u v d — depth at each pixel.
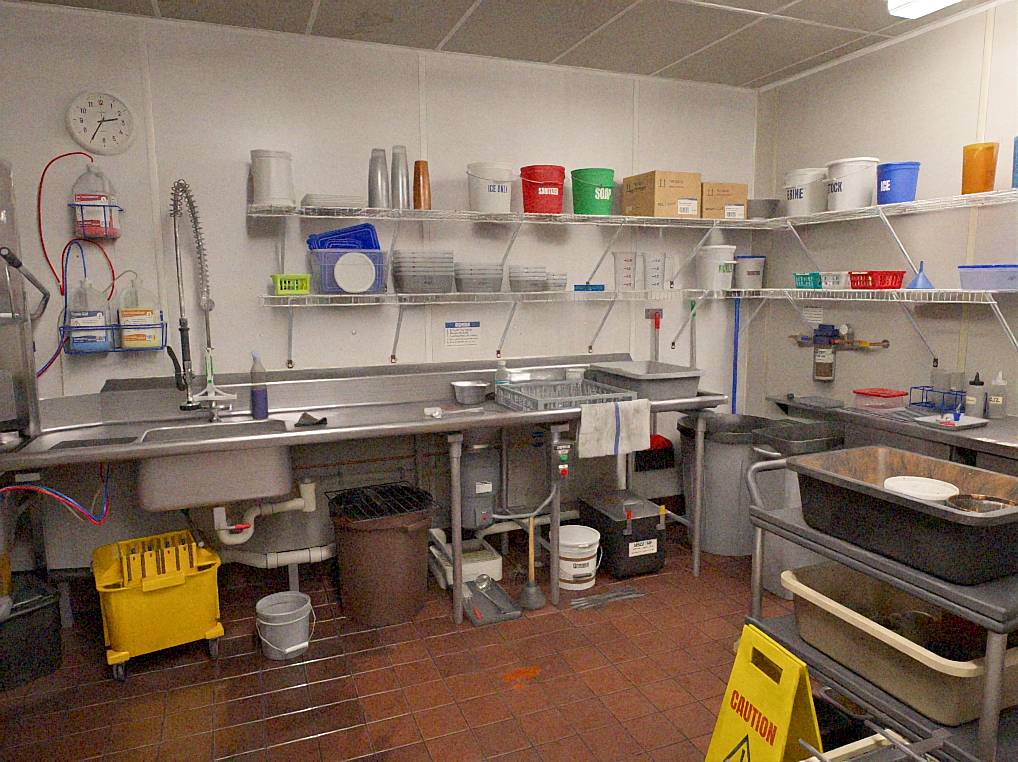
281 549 3.447
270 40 3.134
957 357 3.093
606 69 3.726
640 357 4.079
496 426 2.904
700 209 3.753
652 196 3.585
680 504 4.318
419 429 2.734
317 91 3.235
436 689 2.523
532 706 2.417
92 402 2.990
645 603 3.184
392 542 2.934
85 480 3.087
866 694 1.628
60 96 2.871
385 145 3.381
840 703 2.093
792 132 3.910
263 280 3.254
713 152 4.083
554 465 3.000
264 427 3.123
